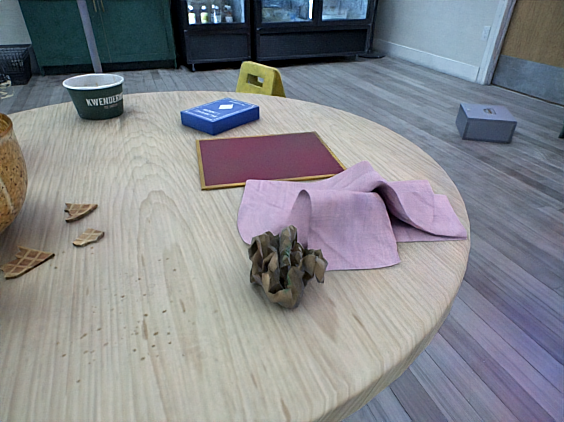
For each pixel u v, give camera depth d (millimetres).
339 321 253
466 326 1227
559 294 1354
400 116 2910
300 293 258
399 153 479
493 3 3431
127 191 392
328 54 4301
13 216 309
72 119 564
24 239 323
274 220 325
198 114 533
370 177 325
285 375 219
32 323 249
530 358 1132
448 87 3605
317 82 3710
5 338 239
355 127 554
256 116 572
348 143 504
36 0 3403
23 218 348
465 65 3805
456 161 2255
